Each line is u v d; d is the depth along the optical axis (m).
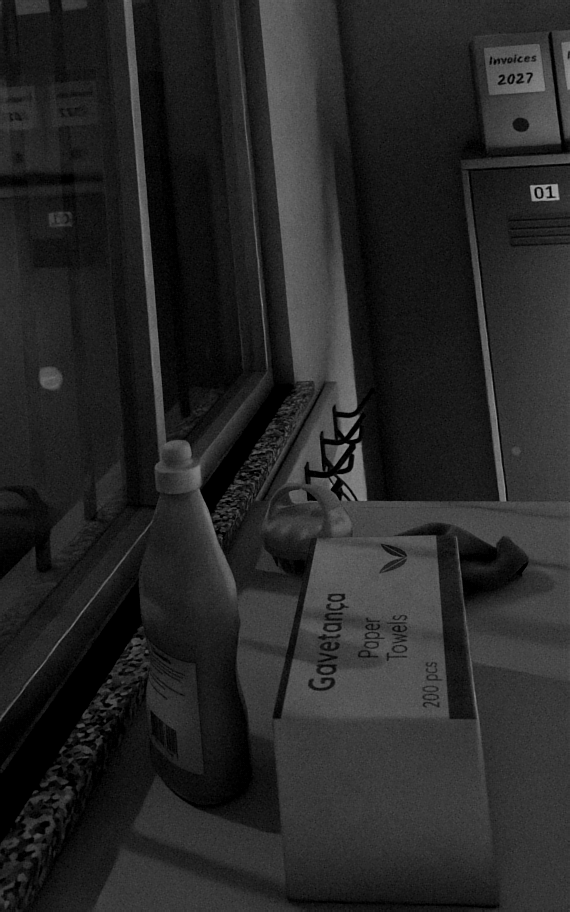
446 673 0.583
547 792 0.612
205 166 1.500
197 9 1.523
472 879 0.533
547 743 0.656
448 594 0.674
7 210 2.724
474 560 0.872
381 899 0.537
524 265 1.736
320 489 0.939
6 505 2.655
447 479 2.256
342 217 2.091
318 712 0.555
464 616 0.645
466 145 2.308
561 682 0.721
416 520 1.013
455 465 2.255
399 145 2.338
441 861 0.535
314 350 1.623
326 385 1.661
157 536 0.659
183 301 2.609
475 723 0.540
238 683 0.644
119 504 1.041
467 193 1.764
